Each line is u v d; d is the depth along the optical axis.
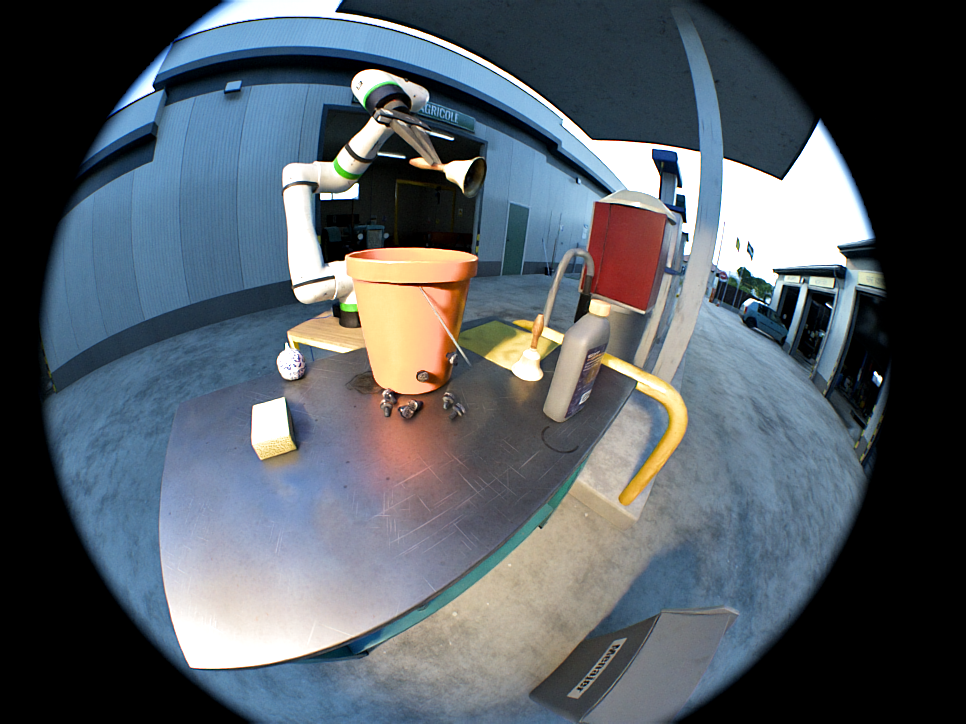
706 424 1.656
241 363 1.988
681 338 1.553
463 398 0.527
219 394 0.424
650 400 1.766
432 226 11.031
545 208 6.976
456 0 0.845
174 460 0.238
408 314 0.415
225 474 0.266
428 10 1.015
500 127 4.662
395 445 0.397
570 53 1.608
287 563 0.190
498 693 0.322
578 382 0.427
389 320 0.421
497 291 5.107
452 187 8.674
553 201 7.092
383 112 0.346
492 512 0.302
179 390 1.427
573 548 0.903
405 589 0.199
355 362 0.617
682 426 0.718
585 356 0.402
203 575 0.117
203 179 1.792
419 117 3.512
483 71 3.275
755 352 3.960
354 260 0.378
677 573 0.647
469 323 0.917
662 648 0.170
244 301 3.090
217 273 2.602
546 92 2.888
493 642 0.535
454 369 0.627
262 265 3.094
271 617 0.120
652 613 0.509
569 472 0.366
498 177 5.361
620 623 0.519
